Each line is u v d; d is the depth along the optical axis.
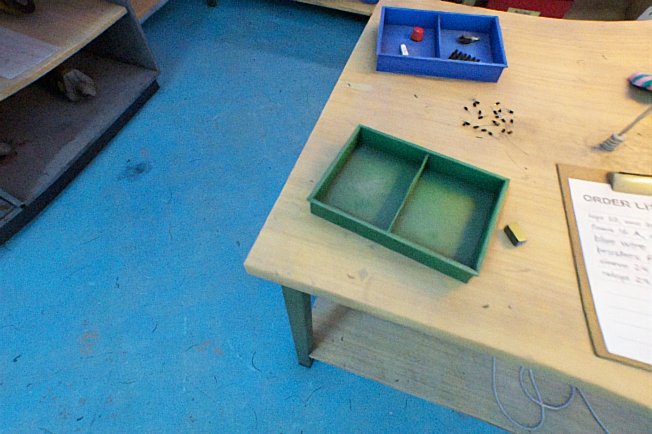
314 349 1.063
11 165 1.502
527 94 0.712
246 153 1.718
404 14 0.804
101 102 1.720
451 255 0.513
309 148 0.622
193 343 1.246
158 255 1.420
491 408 0.994
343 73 0.734
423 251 0.475
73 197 1.557
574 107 0.694
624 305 0.480
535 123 0.668
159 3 2.117
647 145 0.641
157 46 2.150
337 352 1.060
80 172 1.631
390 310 0.471
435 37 0.790
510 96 0.707
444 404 0.996
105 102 1.721
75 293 1.332
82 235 1.460
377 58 0.737
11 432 1.129
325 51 2.169
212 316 1.296
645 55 0.772
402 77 0.732
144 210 1.530
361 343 1.075
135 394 1.161
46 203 1.526
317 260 0.507
